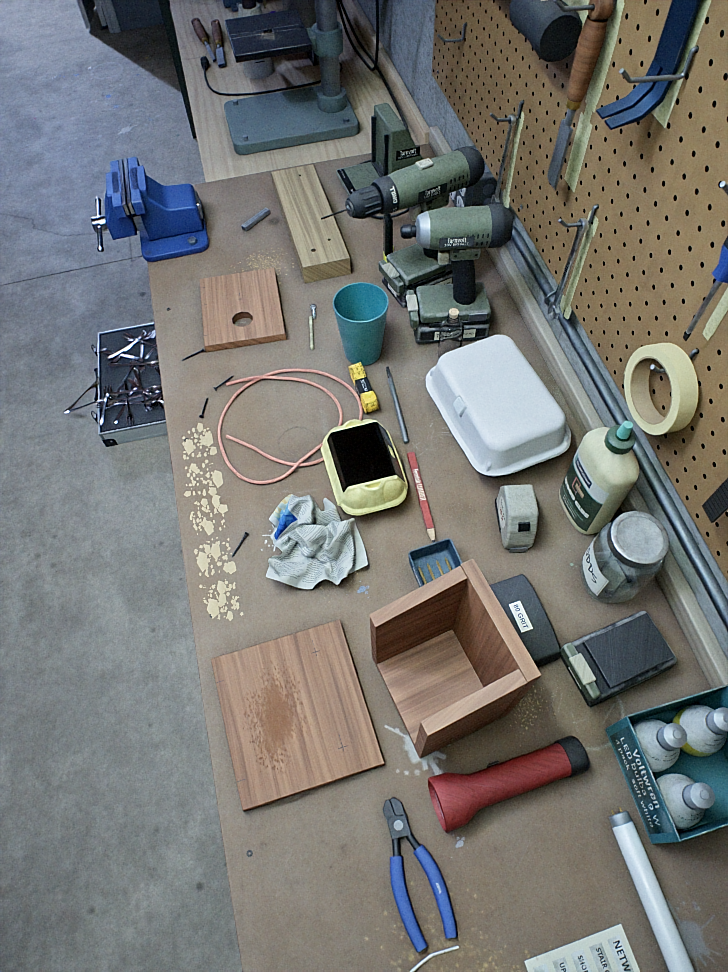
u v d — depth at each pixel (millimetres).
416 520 954
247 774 770
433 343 1124
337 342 1129
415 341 1120
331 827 755
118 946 1433
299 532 890
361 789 775
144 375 2179
